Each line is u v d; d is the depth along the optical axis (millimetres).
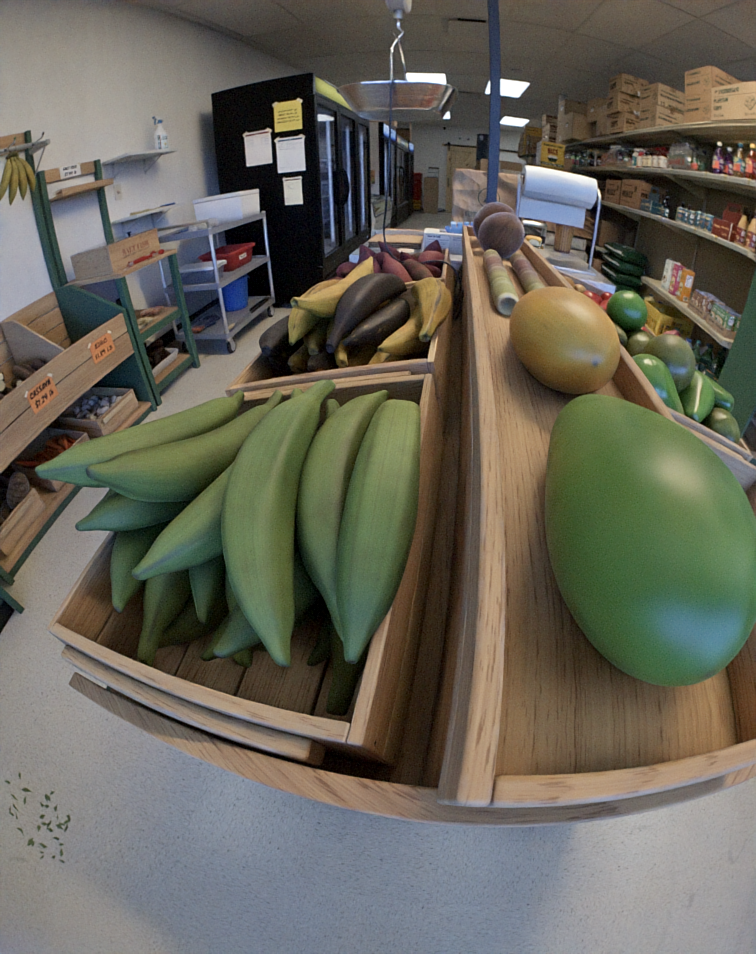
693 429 417
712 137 1242
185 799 657
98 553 323
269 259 2728
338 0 1607
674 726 111
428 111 715
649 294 2639
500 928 367
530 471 249
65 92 1065
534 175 941
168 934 314
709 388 440
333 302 554
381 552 211
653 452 124
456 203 1255
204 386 2197
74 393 1413
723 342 1418
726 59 873
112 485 239
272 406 455
